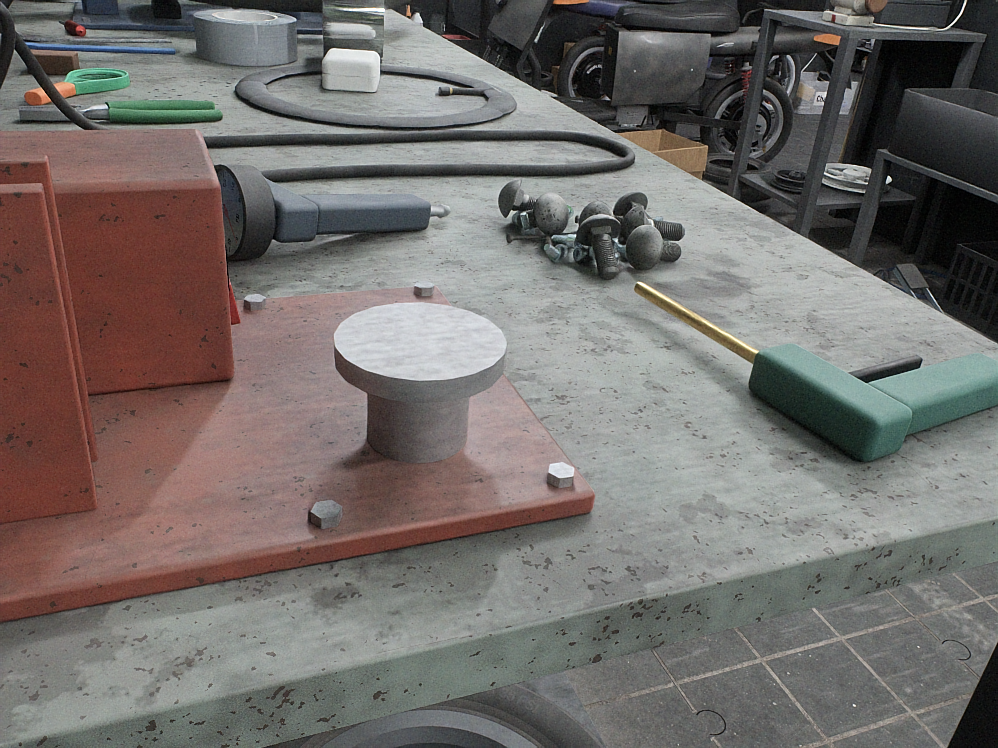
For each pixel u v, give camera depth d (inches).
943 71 123.58
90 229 14.33
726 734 52.47
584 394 18.15
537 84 147.70
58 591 11.66
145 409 15.51
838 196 126.39
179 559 12.27
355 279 22.36
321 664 11.45
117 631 11.66
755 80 126.13
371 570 13.07
